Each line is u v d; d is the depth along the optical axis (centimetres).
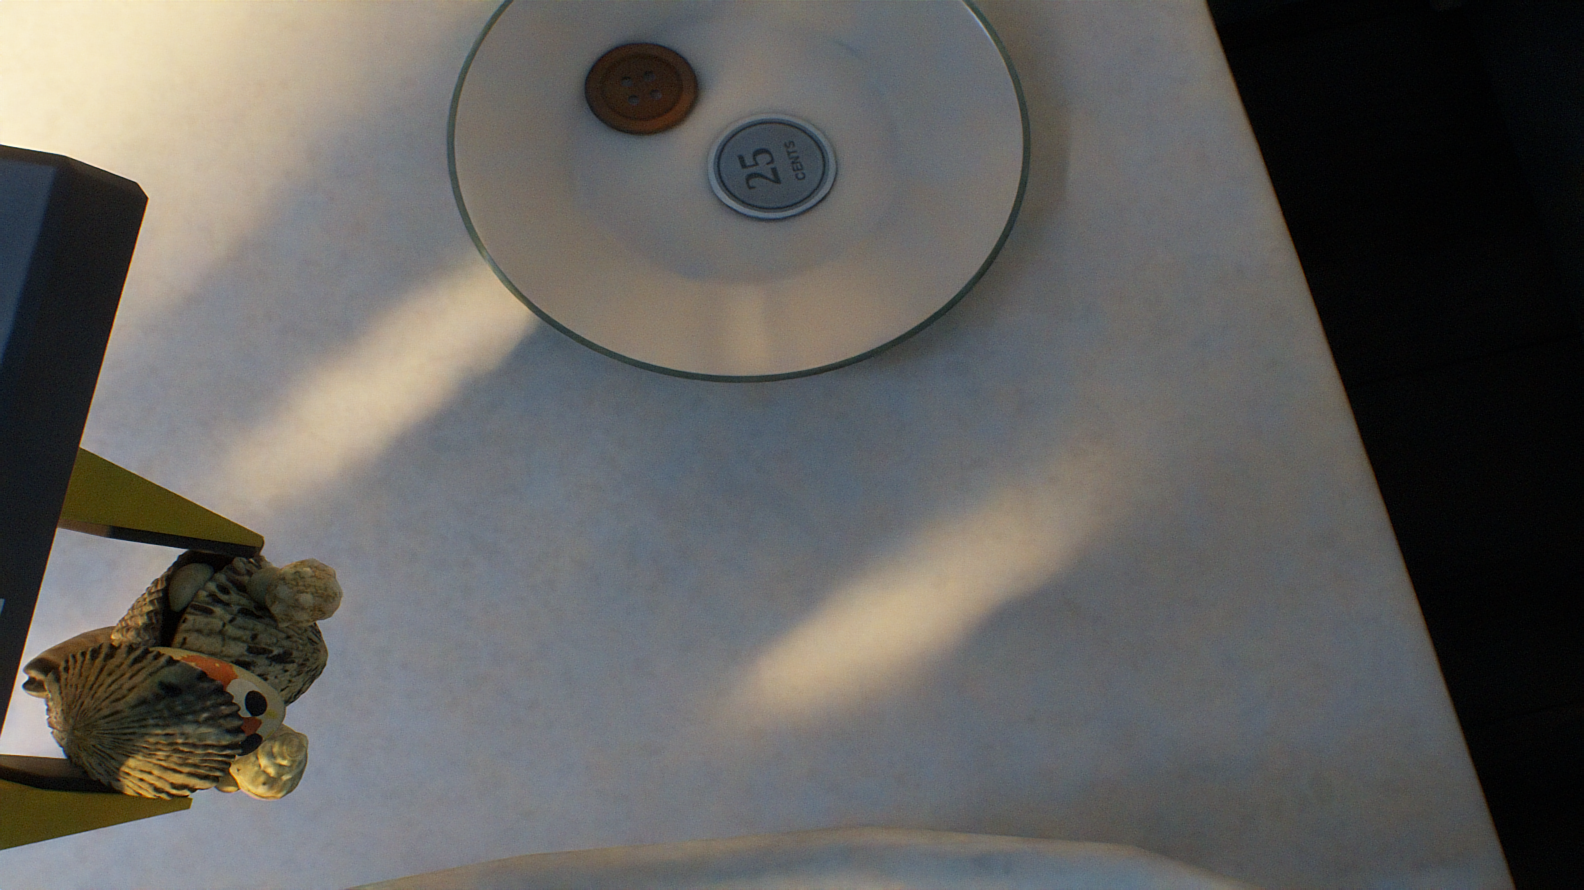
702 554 82.9
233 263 83.2
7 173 37.2
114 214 38.6
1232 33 181.9
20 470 37.9
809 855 54.7
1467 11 181.5
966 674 82.8
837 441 83.0
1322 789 82.7
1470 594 180.8
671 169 82.4
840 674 82.8
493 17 80.9
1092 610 82.9
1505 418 181.2
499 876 54.8
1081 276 83.1
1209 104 83.3
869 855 54.7
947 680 82.8
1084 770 82.7
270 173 83.2
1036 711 82.8
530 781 82.7
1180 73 83.3
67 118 83.3
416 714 82.8
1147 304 83.1
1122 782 82.7
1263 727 82.8
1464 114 181.7
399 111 83.3
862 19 82.0
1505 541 180.9
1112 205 83.2
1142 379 83.1
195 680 52.4
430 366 83.1
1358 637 82.9
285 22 83.4
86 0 83.4
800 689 82.8
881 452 83.0
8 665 39.1
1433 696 82.9
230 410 83.0
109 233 38.6
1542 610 180.8
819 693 82.8
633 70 82.3
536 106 81.9
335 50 83.3
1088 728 82.8
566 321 80.7
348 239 83.2
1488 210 181.5
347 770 82.8
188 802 55.3
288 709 82.8
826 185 82.2
